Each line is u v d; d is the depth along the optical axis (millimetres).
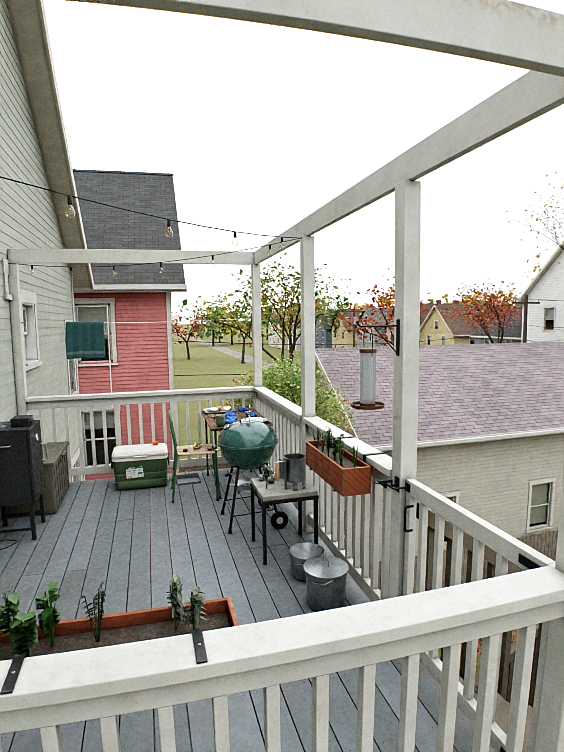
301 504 3741
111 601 2866
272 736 1127
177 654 1046
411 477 2294
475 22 1060
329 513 3396
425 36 1032
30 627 1076
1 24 4449
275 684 1110
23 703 921
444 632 1223
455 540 1912
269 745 1128
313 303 3607
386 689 2132
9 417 4530
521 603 1229
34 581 3082
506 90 1508
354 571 2927
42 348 6074
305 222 3544
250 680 1092
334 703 2057
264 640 1094
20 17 4774
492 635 1272
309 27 988
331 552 3475
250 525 3966
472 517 1811
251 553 3491
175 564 3324
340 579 2710
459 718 1946
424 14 1026
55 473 4296
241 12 933
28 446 3611
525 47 1101
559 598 1265
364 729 1196
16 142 5034
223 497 4614
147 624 1254
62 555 3447
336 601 2723
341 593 2739
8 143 4724
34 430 3758
